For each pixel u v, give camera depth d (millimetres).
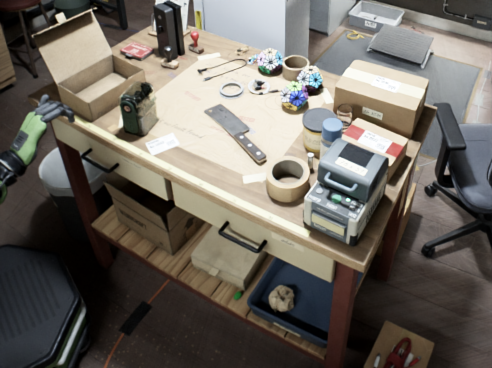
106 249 1662
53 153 1764
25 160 901
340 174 971
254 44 2190
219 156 1174
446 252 1886
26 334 1205
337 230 952
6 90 2576
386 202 1081
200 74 1478
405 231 1973
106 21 3399
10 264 1401
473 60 3284
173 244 1467
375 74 1378
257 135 1256
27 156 904
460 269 1814
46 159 1727
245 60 1572
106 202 1769
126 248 1515
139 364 1384
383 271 1728
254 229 1064
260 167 1152
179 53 1568
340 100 1328
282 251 1052
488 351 1509
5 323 1220
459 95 2901
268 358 1455
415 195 2161
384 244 1662
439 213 2071
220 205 1063
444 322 1607
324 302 1382
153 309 1567
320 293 1409
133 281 1656
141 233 1527
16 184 1991
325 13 3349
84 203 1514
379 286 1731
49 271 1405
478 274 1795
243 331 1533
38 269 1404
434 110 1407
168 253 1490
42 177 1643
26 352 1157
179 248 1505
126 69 1418
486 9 3463
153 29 1687
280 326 1287
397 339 1421
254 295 1335
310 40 3380
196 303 1609
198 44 1646
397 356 1350
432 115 1385
